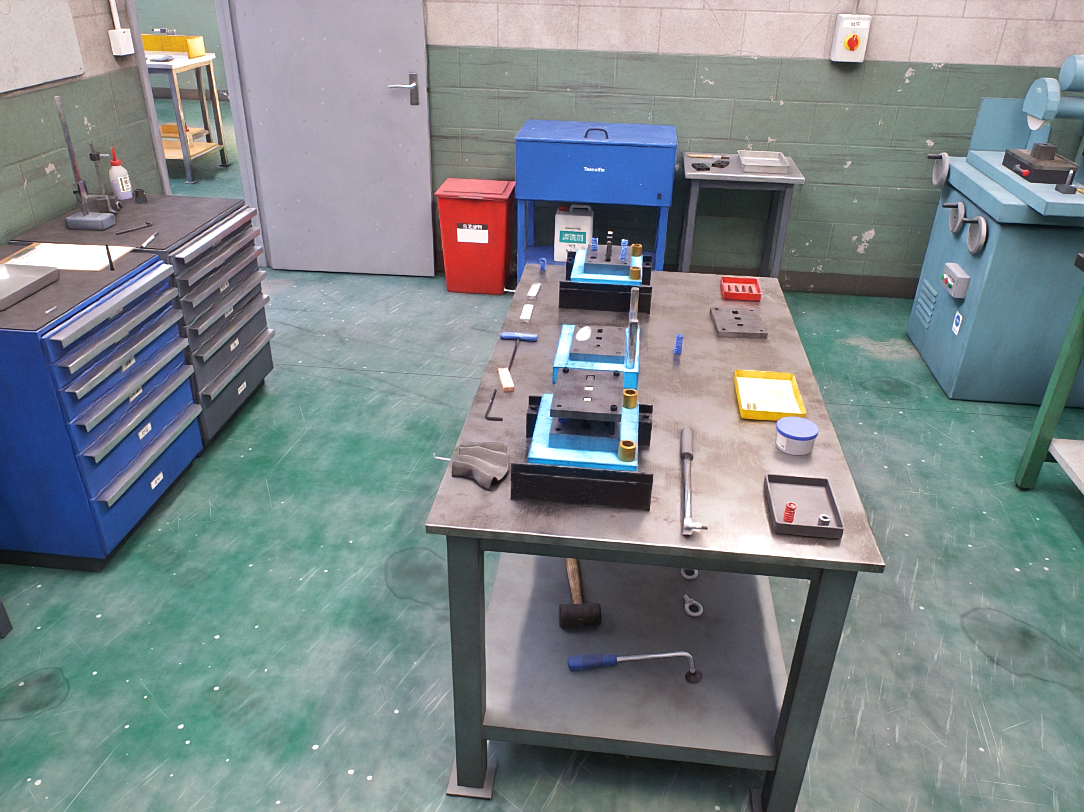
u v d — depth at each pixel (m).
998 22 3.900
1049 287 3.284
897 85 4.077
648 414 1.721
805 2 3.949
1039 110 3.248
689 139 4.308
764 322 2.323
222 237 2.918
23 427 2.248
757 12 3.992
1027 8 3.860
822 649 1.567
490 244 4.346
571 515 1.524
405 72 4.182
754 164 3.908
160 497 2.796
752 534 1.487
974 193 3.375
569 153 3.899
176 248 2.899
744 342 2.204
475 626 1.637
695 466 1.676
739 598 2.151
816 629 1.545
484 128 4.396
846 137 4.218
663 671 1.930
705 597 2.151
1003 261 3.255
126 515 2.519
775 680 1.913
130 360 2.478
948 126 4.140
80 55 2.976
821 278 4.583
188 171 6.302
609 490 1.529
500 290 4.480
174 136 6.944
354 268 4.712
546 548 1.537
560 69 4.214
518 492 1.554
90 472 2.330
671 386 1.976
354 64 4.182
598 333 2.075
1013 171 3.319
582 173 3.937
